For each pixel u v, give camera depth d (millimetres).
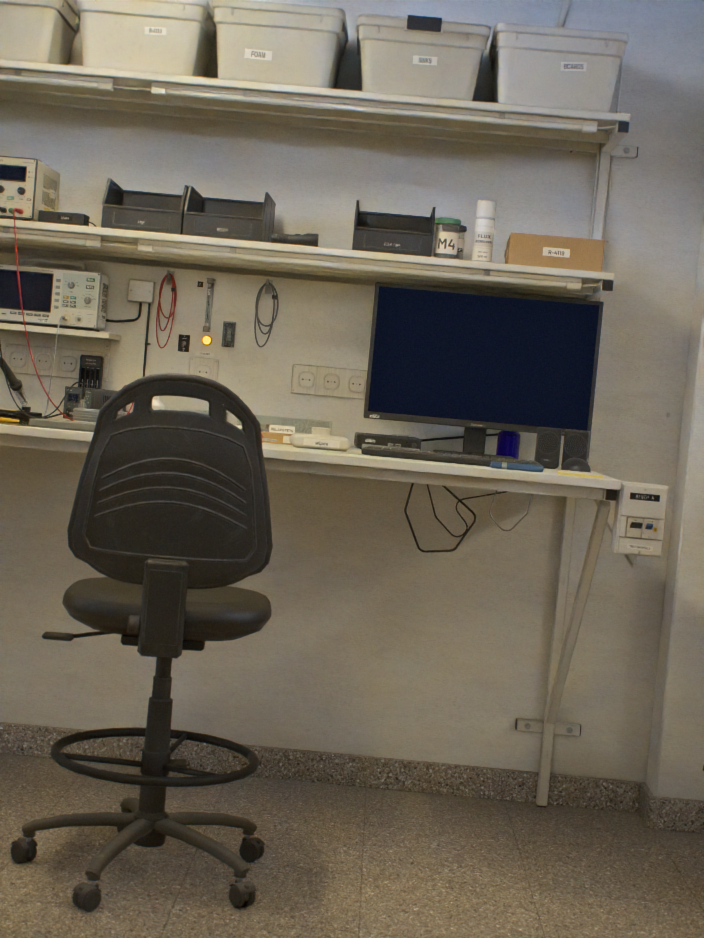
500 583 4363
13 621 4397
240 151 4321
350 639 4380
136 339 4287
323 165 4318
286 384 4284
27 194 3999
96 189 4335
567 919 3401
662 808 4218
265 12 3955
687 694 4217
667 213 4305
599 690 4372
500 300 4049
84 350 4283
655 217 4306
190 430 3133
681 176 4299
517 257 3985
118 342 4289
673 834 4186
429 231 4274
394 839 3895
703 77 4285
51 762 4354
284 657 4386
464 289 4326
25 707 4408
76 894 3178
